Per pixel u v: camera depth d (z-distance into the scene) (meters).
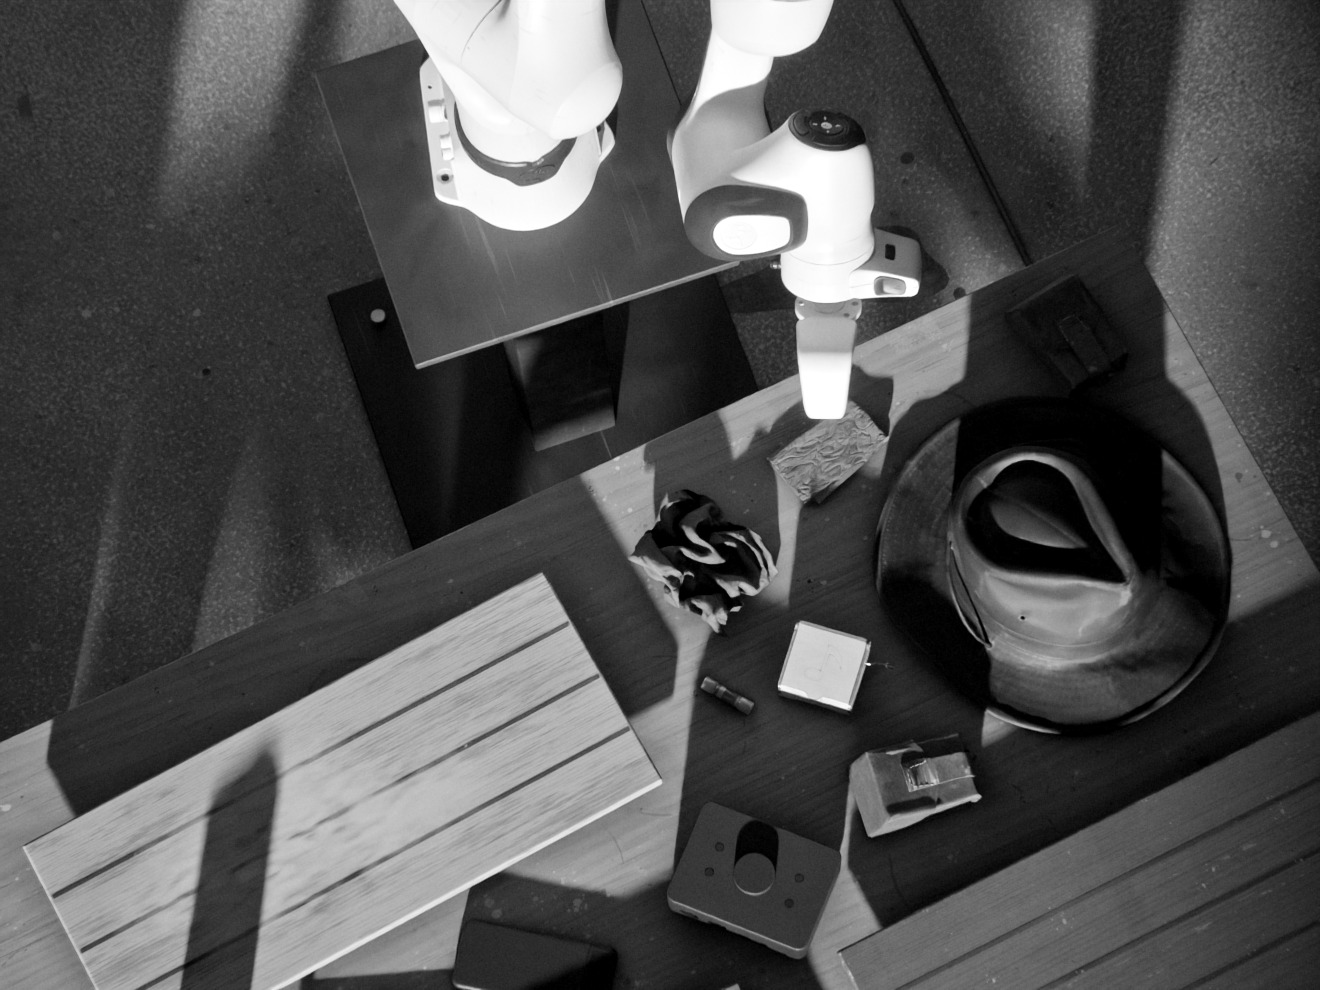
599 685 3.604
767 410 3.723
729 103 3.508
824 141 3.421
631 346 4.518
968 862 3.581
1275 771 3.561
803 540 3.682
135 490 4.492
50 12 4.683
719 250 3.460
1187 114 4.603
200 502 4.485
